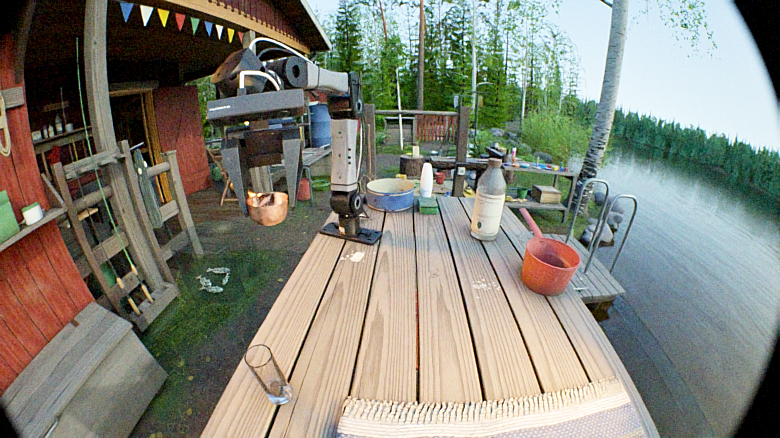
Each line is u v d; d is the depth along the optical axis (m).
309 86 0.430
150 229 1.302
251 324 1.406
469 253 0.663
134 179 1.145
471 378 0.333
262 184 3.212
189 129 3.601
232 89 0.288
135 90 2.456
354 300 0.513
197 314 1.420
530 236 0.733
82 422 0.351
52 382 0.335
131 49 1.848
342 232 0.747
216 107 0.248
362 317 0.469
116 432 0.487
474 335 0.413
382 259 0.650
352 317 0.468
